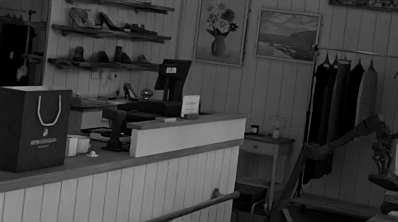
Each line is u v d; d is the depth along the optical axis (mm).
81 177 2814
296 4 6628
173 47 6978
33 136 2609
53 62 5330
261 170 6722
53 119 2703
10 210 2473
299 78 6610
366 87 5975
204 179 3784
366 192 6391
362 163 6406
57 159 2755
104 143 3385
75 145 2999
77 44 5643
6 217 2459
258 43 6714
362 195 6402
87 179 2851
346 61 6162
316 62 6558
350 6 6422
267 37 6685
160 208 3401
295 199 6118
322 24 6542
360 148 6413
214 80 6892
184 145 3508
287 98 6646
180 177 3541
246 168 6772
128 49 6287
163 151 3332
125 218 3136
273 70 6695
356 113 5863
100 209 2957
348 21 6464
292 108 6632
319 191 6534
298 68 6615
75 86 5683
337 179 6480
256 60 6752
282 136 6658
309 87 6580
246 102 6781
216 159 3882
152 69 6252
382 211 3240
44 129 2661
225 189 4032
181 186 3562
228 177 4052
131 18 6272
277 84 6680
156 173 3328
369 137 6283
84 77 5773
